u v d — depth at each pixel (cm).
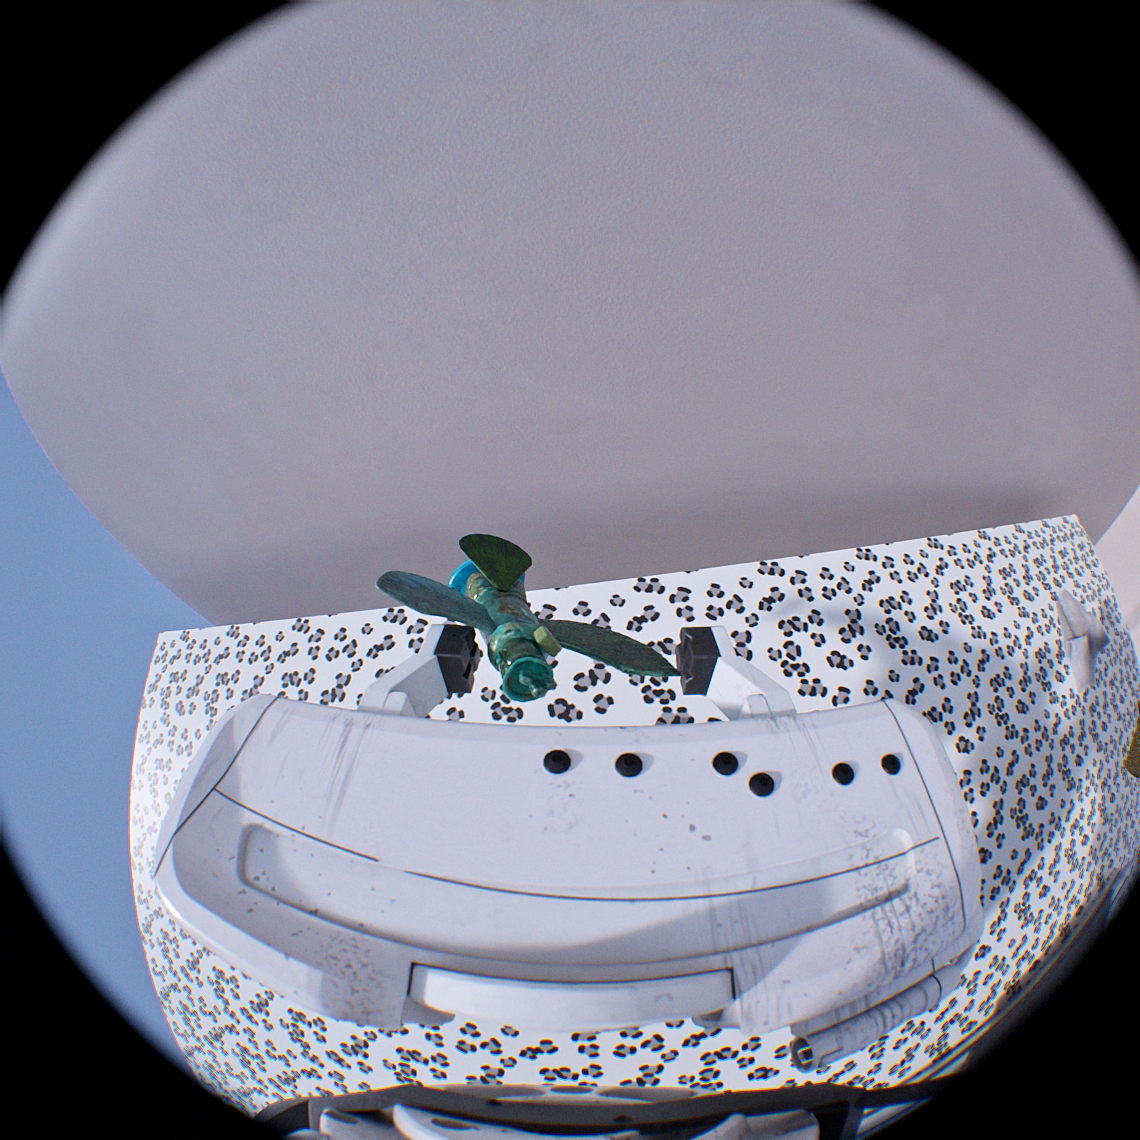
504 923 5.3
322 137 9.4
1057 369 18.5
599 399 27.6
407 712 10.3
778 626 31.0
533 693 10.9
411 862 5.9
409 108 9.6
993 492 37.3
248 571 39.5
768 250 18.1
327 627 34.4
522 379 25.7
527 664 11.5
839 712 8.8
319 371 22.4
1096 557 28.3
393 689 10.6
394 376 24.0
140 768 24.7
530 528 38.7
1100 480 32.5
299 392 23.3
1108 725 15.1
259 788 6.5
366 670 31.7
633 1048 13.6
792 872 5.7
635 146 13.1
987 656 26.0
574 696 29.5
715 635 12.8
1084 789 13.2
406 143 11.5
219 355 18.7
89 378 13.4
